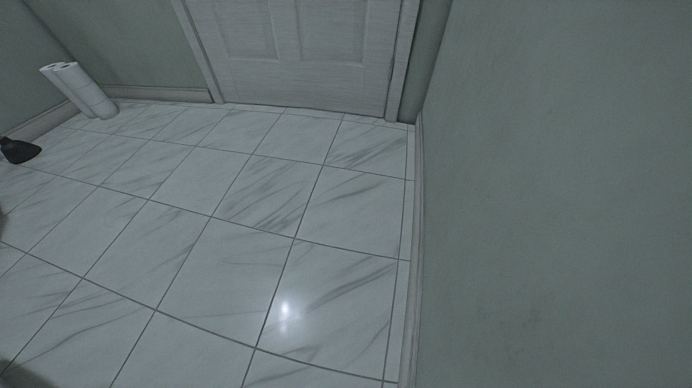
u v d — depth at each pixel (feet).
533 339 0.453
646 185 0.286
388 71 2.640
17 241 1.764
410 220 2.196
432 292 1.266
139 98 3.677
